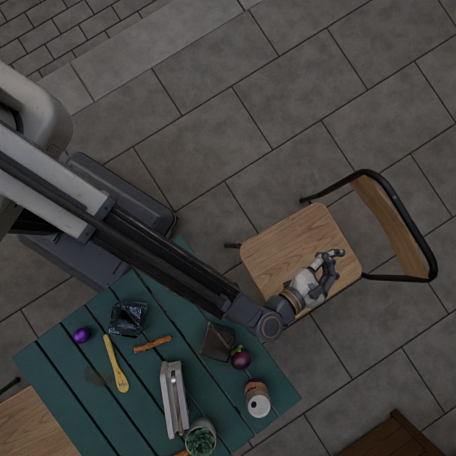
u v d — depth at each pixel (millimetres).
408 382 1703
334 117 1766
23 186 502
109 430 957
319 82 1774
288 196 1736
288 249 1265
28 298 1671
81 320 971
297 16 1790
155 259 550
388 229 1032
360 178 982
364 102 1775
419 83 1789
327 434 1677
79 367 964
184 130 1739
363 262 1729
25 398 1209
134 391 965
